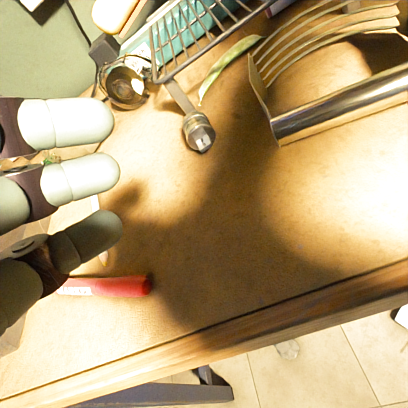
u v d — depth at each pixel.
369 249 0.140
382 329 0.757
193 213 0.226
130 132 0.389
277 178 0.197
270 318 0.148
